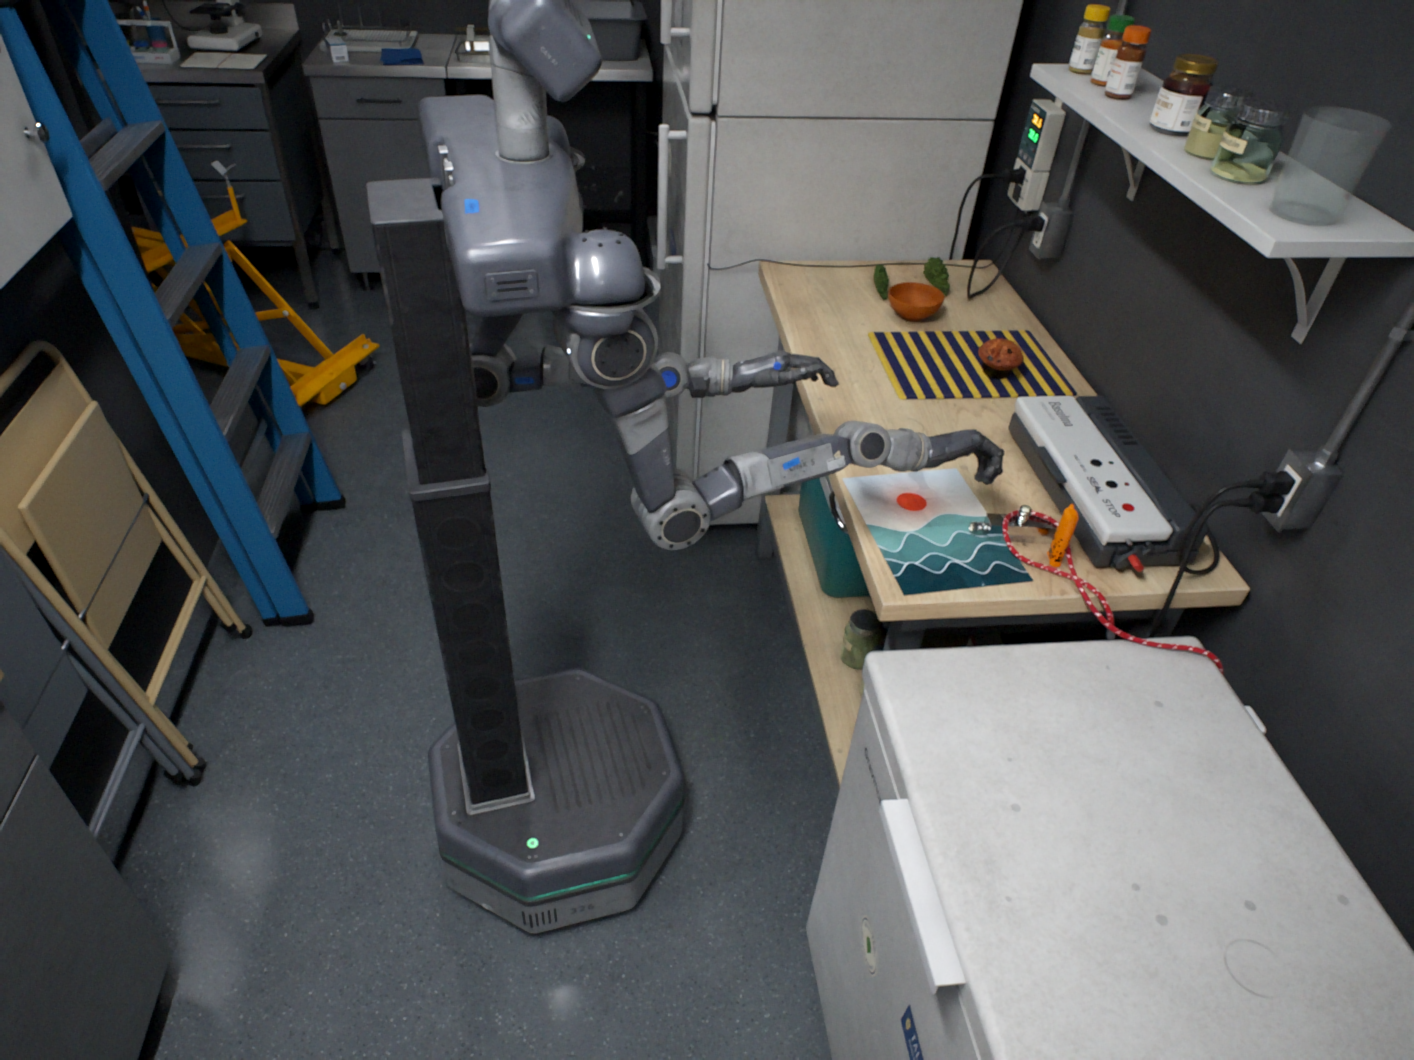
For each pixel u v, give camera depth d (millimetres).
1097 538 1474
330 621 2566
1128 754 1277
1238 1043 996
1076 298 1982
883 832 1356
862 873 1476
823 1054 1777
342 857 2040
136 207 3954
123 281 1931
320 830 2087
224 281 2375
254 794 2149
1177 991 1035
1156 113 1420
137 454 2315
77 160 1783
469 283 971
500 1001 1825
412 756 2245
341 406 3358
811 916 1859
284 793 2154
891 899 1330
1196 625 1625
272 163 3482
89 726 2053
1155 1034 999
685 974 1880
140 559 2119
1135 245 1763
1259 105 1232
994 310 2151
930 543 1515
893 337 2025
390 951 1890
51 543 1784
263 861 2025
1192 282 1601
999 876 1131
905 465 1400
